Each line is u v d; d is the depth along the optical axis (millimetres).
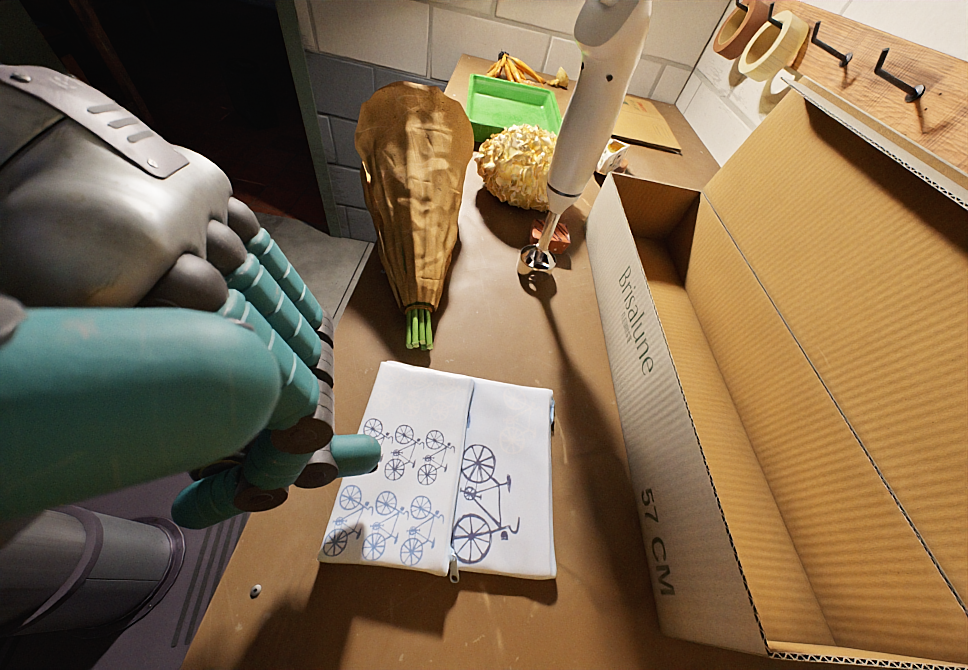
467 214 581
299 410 156
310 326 197
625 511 328
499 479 318
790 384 359
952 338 256
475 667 244
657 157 877
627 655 263
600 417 385
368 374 369
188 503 176
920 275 281
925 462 254
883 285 302
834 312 333
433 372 364
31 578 460
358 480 289
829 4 685
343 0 1070
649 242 618
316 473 236
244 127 2309
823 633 291
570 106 338
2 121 93
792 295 375
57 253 90
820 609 302
